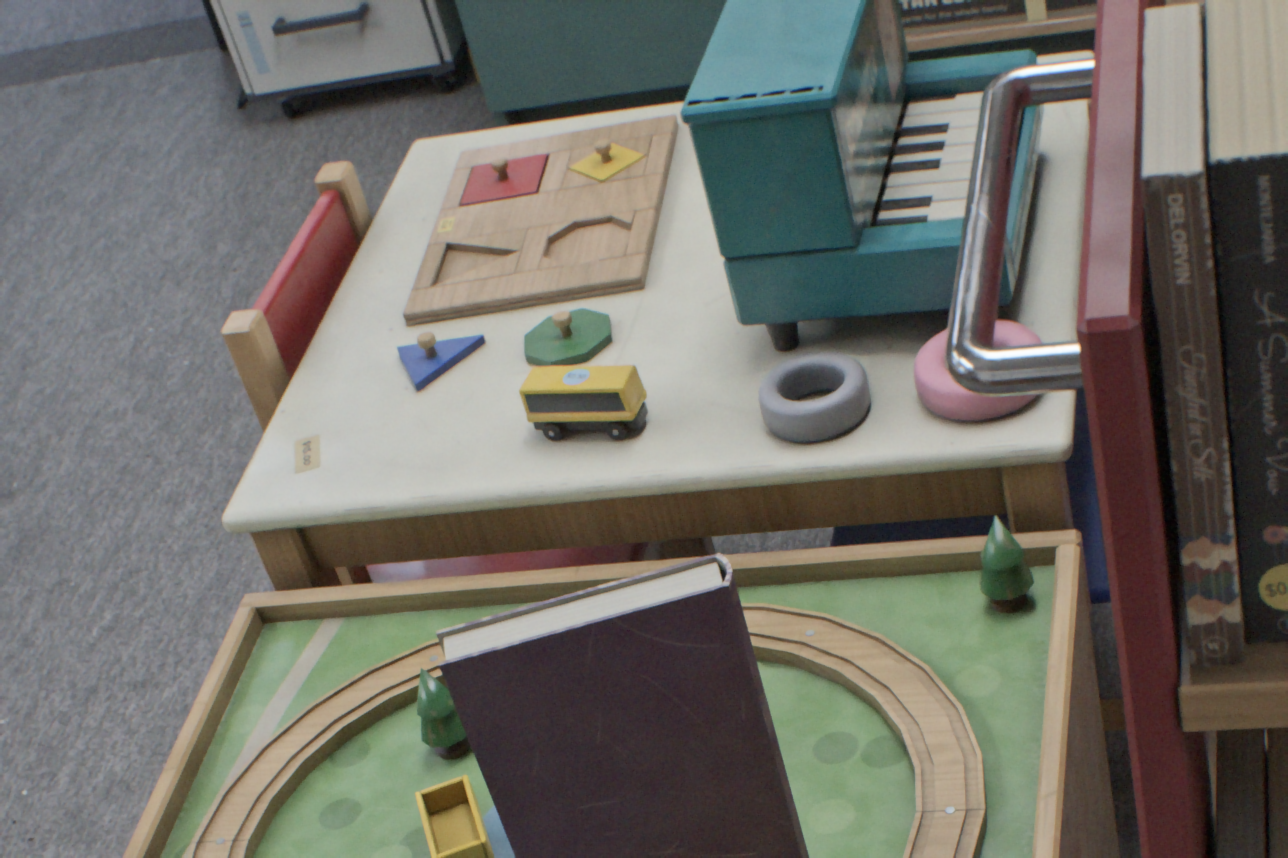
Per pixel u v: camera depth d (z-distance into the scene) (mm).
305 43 3086
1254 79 616
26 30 3812
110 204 3180
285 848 1407
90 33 3716
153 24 3668
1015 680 1354
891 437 1426
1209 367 627
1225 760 872
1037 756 1303
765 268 1465
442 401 1590
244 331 1641
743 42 1439
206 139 3260
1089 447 1735
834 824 1304
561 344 1591
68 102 3511
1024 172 1515
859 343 1514
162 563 2457
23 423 2770
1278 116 599
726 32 1456
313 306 1749
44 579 2495
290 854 1402
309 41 3083
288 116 3221
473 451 1533
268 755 1459
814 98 1361
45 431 2740
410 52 3070
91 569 2485
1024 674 1356
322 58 3100
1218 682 702
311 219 1763
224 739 1503
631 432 1502
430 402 1593
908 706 1343
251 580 2389
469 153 1843
